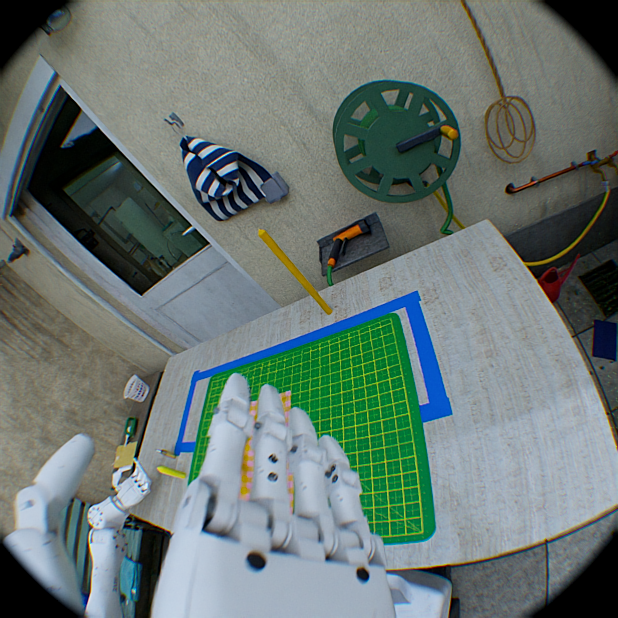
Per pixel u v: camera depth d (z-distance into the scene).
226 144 0.793
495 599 0.416
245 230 1.046
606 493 0.150
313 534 0.070
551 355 0.328
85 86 0.555
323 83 0.645
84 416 1.411
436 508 0.304
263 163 0.846
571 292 0.950
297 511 0.085
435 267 0.590
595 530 0.344
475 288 0.495
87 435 1.370
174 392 0.895
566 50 0.349
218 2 0.434
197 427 0.710
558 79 0.451
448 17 0.426
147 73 0.579
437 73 0.577
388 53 0.555
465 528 0.259
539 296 0.395
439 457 0.353
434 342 0.484
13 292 1.175
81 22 0.356
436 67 0.563
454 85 0.594
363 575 0.059
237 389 0.121
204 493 0.063
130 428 1.522
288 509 0.077
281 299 1.324
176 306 1.675
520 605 0.332
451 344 0.460
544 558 0.420
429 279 0.580
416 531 0.293
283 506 0.077
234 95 0.671
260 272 1.204
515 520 0.223
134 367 1.937
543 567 0.395
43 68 0.428
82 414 1.404
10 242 1.025
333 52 0.570
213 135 0.767
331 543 0.072
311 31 0.522
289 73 0.624
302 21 0.498
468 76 0.560
